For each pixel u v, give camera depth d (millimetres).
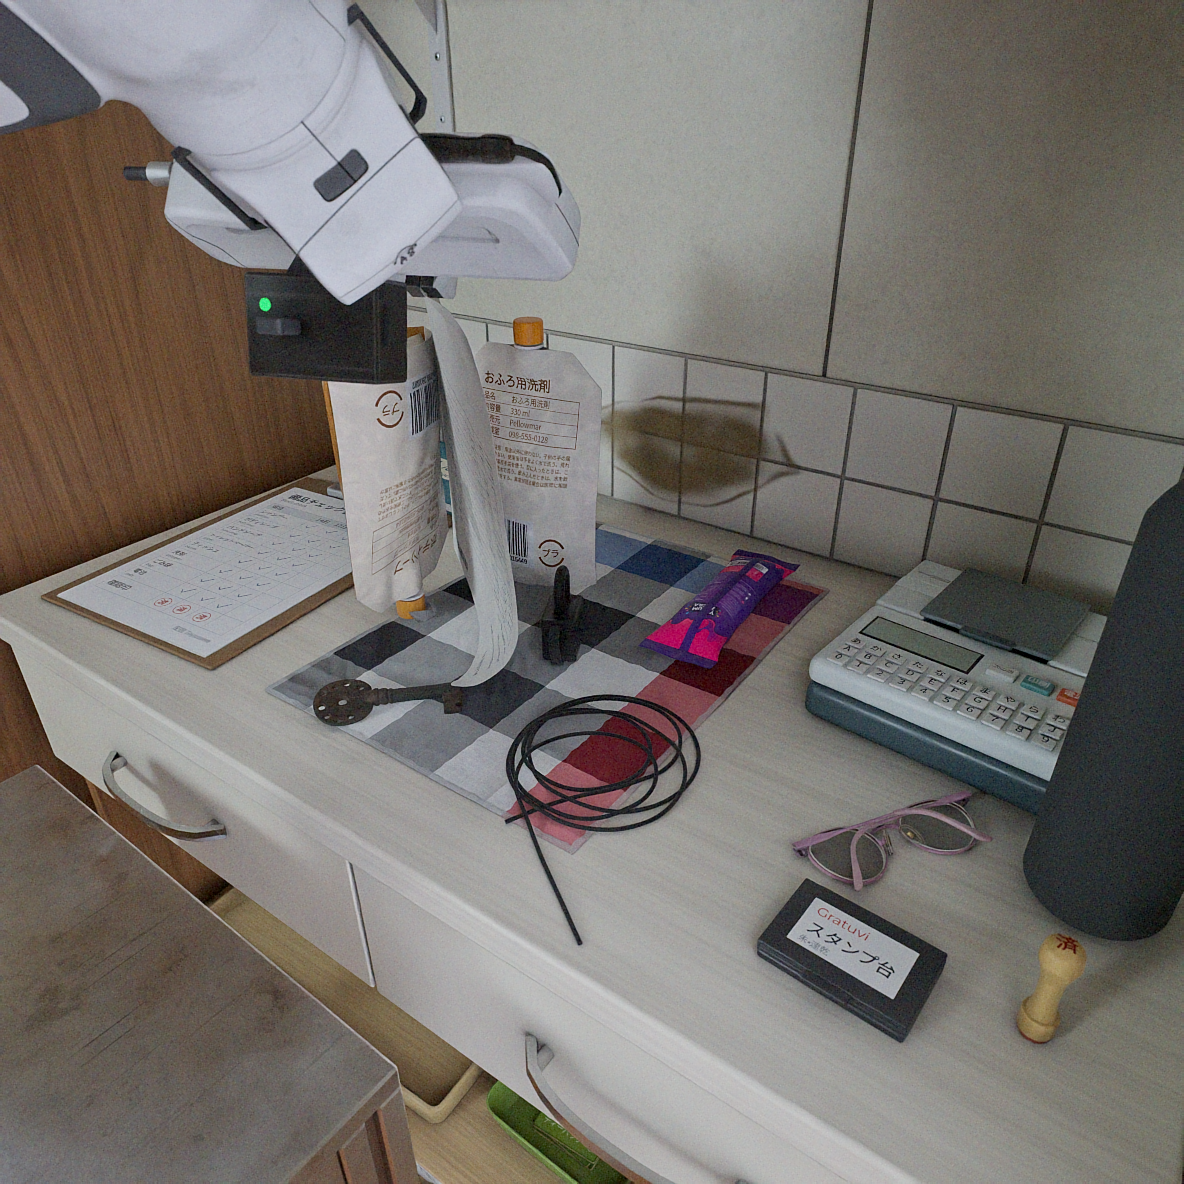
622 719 619
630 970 445
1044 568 715
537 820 535
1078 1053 406
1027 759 519
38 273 765
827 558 829
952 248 665
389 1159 471
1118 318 622
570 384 703
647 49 735
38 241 758
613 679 660
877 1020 413
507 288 923
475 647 699
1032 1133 375
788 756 586
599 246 839
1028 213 627
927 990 420
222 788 642
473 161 381
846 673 585
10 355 765
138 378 862
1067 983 388
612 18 742
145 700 641
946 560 760
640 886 491
